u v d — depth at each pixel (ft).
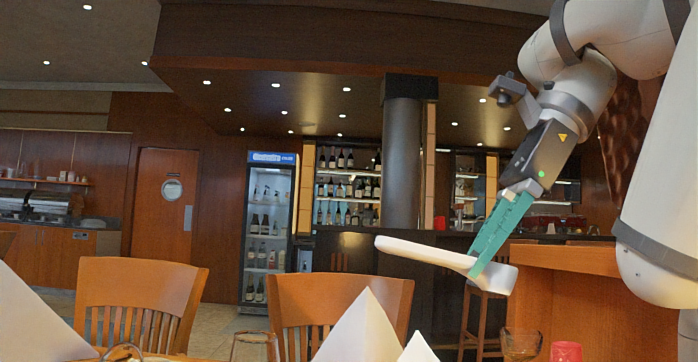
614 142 2.994
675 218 0.796
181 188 18.637
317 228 10.109
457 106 13.034
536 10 10.966
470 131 15.967
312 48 11.029
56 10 11.810
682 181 0.784
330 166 18.301
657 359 2.282
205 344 11.330
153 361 2.516
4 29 13.050
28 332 2.213
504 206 1.580
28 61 15.940
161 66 10.725
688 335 1.002
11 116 18.459
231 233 18.341
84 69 16.917
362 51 11.088
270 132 17.955
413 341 1.135
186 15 10.987
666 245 0.813
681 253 0.784
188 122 18.874
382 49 11.124
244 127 17.250
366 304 2.168
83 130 18.495
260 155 16.574
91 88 18.779
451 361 10.831
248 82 11.846
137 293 4.319
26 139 18.306
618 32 1.224
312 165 18.257
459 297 10.962
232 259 18.198
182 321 4.046
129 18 12.474
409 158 10.377
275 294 4.168
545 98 1.505
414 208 10.321
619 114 2.932
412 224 10.235
